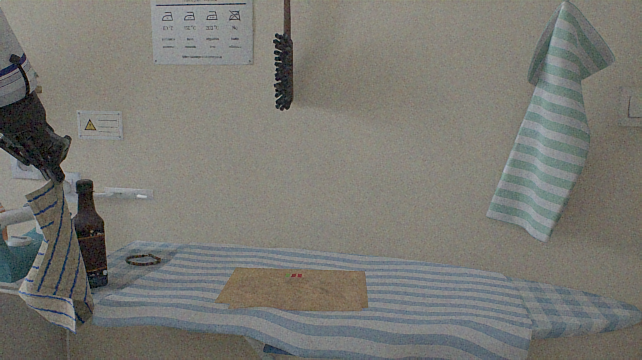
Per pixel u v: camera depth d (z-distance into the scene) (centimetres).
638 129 103.8
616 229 108.1
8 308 118.9
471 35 106.3
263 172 120.2
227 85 117.9
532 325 80.8
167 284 95.7
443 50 107.8
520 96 106.7
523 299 91.0
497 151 109.6
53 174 81.2
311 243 121.2
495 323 80.0
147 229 128.6
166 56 119.0
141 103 122.6
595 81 103.6
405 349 78.4
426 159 112.7
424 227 115.5
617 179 106.2
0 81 66.3
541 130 102.2
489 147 109.7
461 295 92.2
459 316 82.6
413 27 108.1
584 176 107.3
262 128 118.2
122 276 99.7
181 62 118.6
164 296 90.1
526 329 79.0
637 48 101.1
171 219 126.8
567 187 100.0
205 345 131.7
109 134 125.3
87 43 122.3
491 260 114.1
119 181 127.5
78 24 121.9
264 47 114.7
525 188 106.7
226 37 115.6
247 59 115.6
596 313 85.6
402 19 108.2
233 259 110.3
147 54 120.1
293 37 113.1
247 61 115.7
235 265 106.5
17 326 121.9
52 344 134.6
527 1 103.2
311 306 86.1
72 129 127.3
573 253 110.6
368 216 117.5
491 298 91.0
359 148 114.9
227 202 123.2
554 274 112.2
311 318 81.5
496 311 85.4
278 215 121.5
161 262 108.0
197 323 82.2
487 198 111.8
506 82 106.7
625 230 107.8
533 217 105.0
